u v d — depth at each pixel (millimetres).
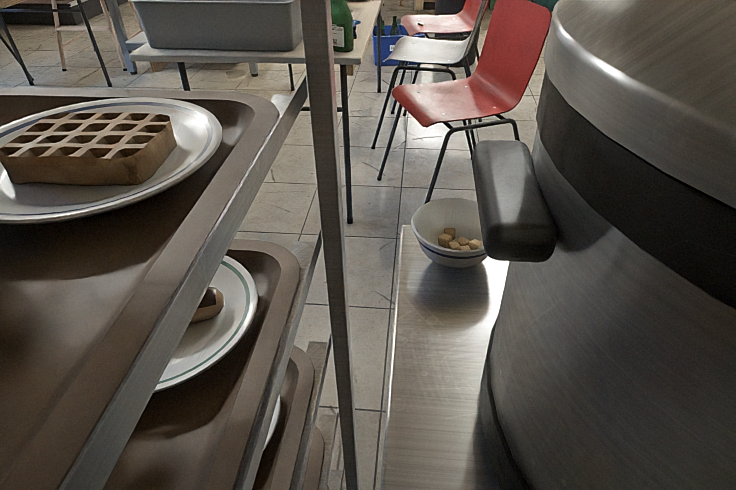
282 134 411
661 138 158
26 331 268
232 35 1561
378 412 1367
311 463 774
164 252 290
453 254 511
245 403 426
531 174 264
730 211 146
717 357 167
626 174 178
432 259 541
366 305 1699
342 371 771
